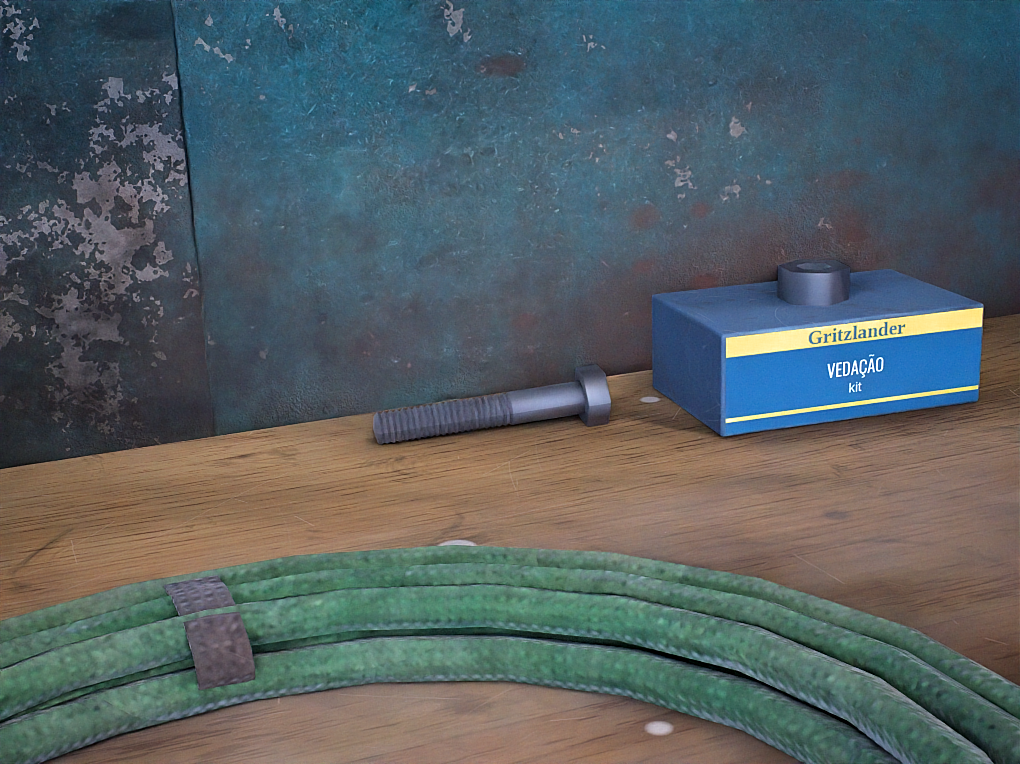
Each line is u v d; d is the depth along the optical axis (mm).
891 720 309
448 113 611
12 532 483
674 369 584
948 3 686
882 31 677
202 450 555
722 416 544
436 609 373
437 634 381
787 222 685
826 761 321
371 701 366
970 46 697
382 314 623
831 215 693
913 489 490
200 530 479
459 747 344
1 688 338
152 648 358
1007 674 367
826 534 456
